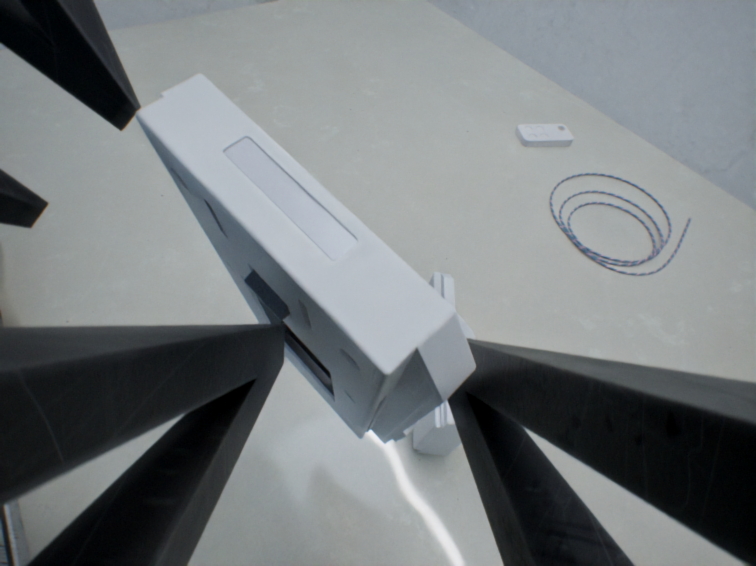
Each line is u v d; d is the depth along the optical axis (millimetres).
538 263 464
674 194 555
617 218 518
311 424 342
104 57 88
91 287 401
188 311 394
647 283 460
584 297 441
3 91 570
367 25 774
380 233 472
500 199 521
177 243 441
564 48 665
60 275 406
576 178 558
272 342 87
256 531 296
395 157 554
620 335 417
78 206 460
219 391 63
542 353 66
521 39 720
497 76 701
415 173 538
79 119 548
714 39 509
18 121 536
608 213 522
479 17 772
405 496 316
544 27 678
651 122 606
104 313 386
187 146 70
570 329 416
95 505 56
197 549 287
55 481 304
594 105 664
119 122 99
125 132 540
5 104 554
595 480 334
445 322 60
